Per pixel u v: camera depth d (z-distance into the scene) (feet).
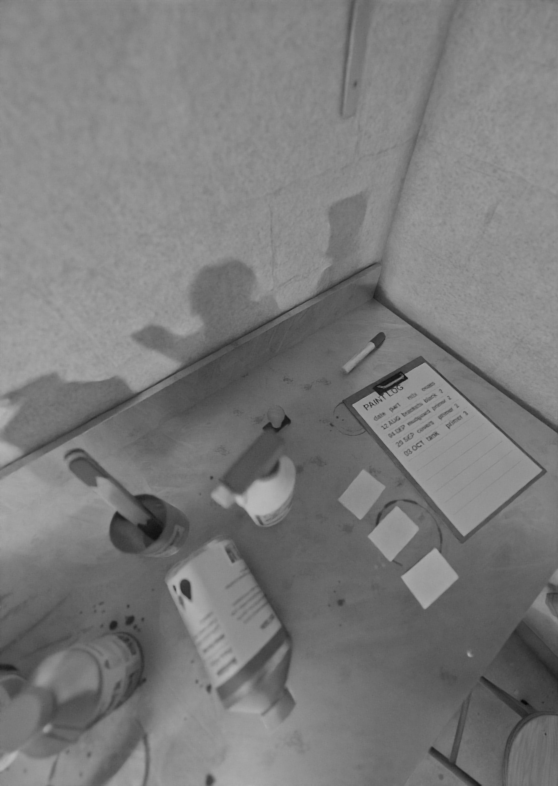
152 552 1.259
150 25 0.757
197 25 0.808
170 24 0.777
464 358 2.112
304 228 1.539
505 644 3.613
